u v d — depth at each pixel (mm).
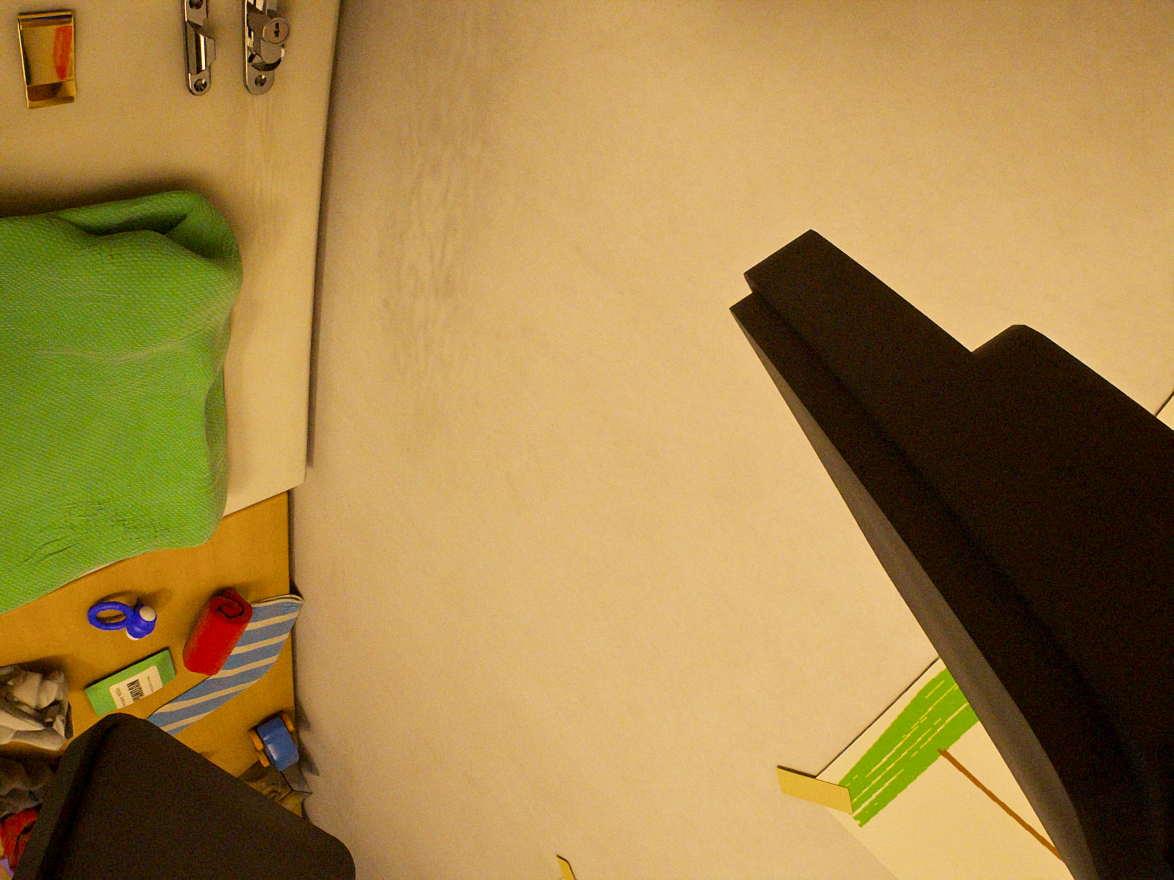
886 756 347
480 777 721
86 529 524
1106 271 216
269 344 577
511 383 459
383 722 876
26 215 376
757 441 343
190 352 466
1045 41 203
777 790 416
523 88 366
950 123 234
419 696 756
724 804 456
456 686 679
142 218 411
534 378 441
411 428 567
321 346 634
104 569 664
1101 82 196
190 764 66
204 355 473
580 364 409
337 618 856
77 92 352
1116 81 193
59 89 341
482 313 455
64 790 56
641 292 360
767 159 289
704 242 325
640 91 318
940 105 234
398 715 826
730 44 280
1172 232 198
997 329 249
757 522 359
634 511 420
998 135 225
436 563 617
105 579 670
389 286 521
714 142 302
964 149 235
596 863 613
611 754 529
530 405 453
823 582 343
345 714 985
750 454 348
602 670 498
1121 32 187
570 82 344
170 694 873
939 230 251
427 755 808
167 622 779
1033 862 304
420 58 413
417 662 725
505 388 465
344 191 522
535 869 714
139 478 534
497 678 613
